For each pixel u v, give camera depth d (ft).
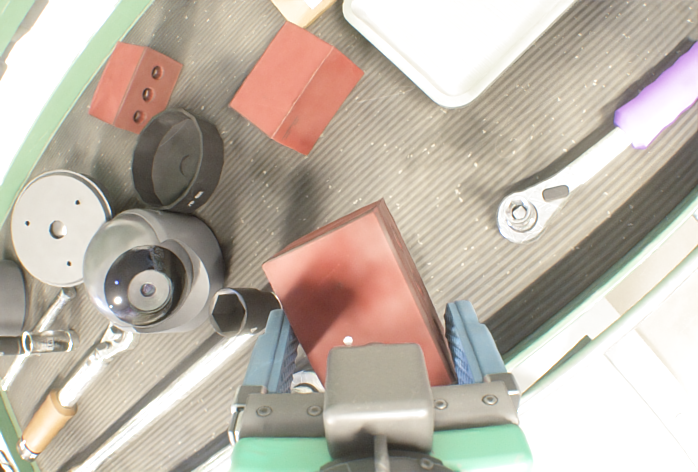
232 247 1.304
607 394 1.125
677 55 0.907
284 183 1.259
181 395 1.256
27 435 1.492
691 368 3.133
